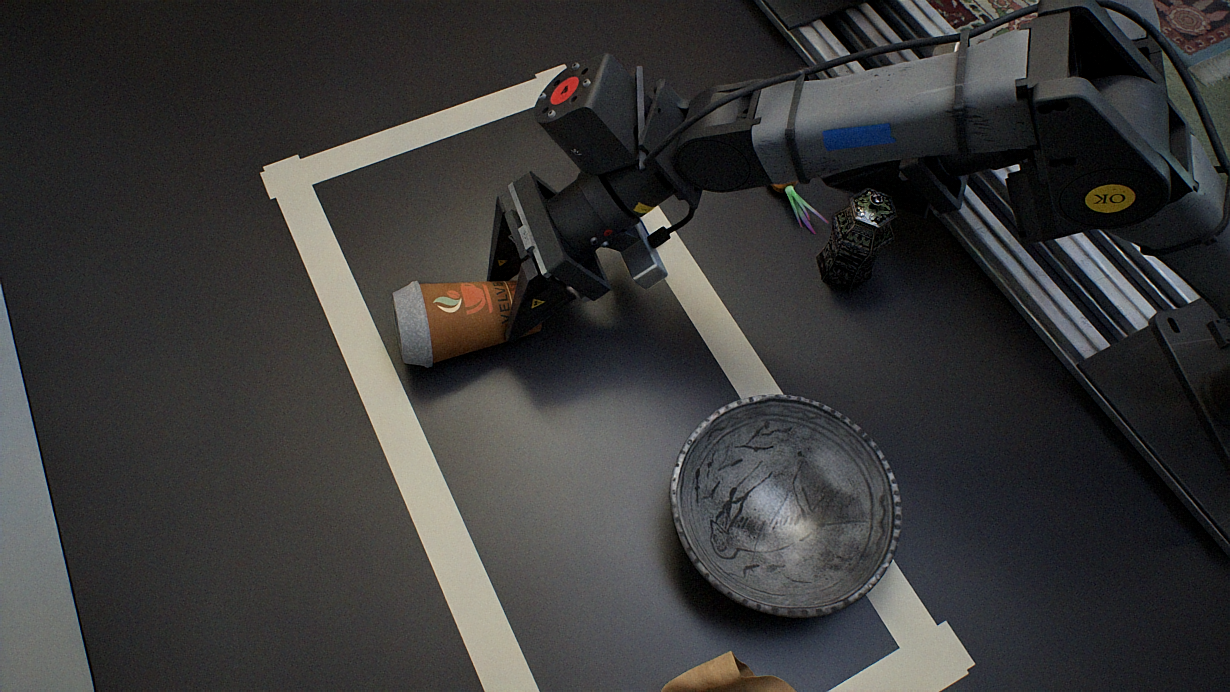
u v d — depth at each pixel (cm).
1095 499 73.4
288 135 89.6
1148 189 50.5
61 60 93.6
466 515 71.1
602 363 78.1
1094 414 77.2
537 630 66.9
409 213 85.4
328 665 65.2
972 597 69.1
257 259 82.3
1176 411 73.6
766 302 81.7
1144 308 79.1
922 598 69.0
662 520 71.4
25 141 88.2
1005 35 51.4
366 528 70.3
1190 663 67.3
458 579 68.5
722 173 62.7
